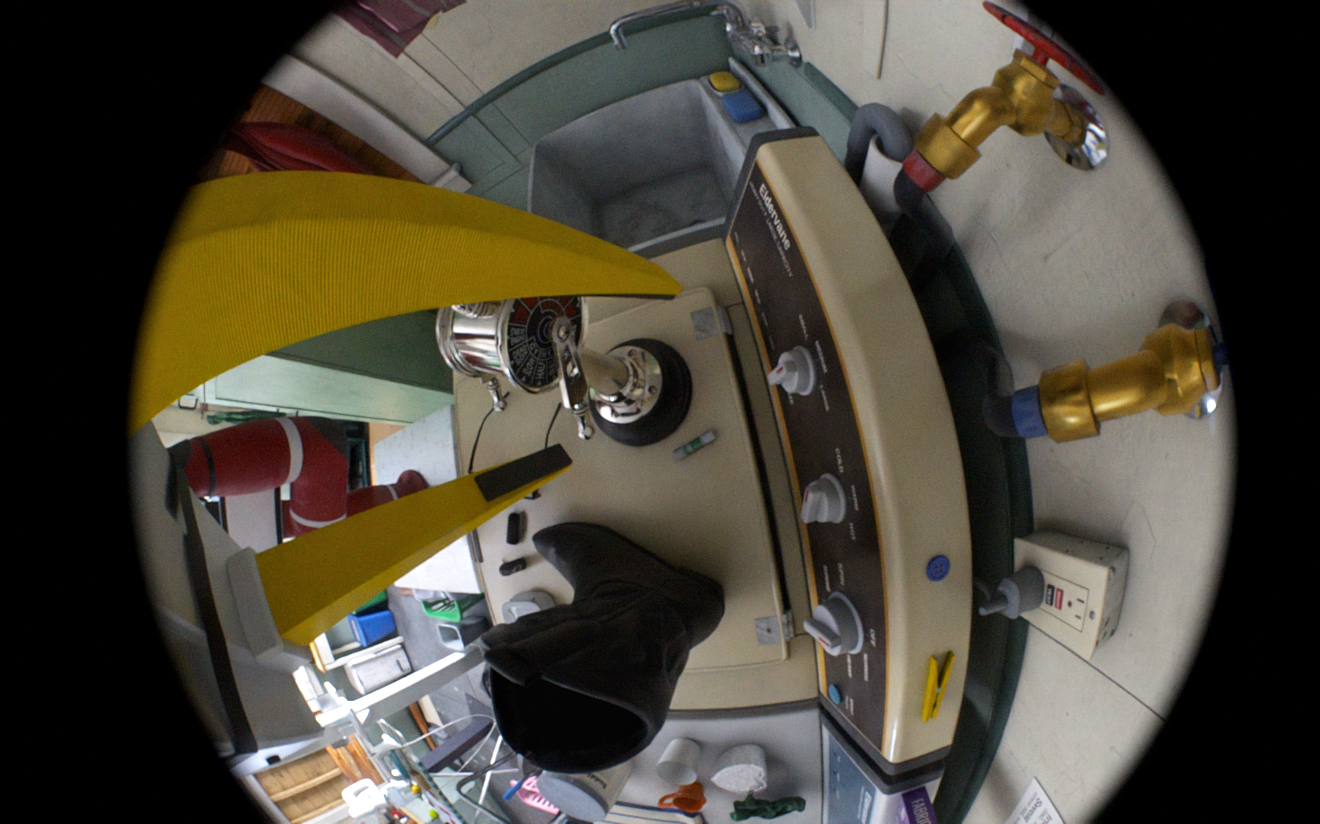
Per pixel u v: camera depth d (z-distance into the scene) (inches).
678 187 33.71
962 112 2.54
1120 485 3.27
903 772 7.71
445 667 48.54
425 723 71.27
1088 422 2.53
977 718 8.94
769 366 15.36
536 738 6.33
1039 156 2.71
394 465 29.70
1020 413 3.95
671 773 14.80
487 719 63.64
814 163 9.44
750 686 15.77
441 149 21.41
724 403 16.15
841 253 9.19
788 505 15.95
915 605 8.15
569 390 8.40
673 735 16.62
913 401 8.54
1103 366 2.20
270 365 19.68
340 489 16.22
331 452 14.88
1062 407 2.96
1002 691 7.36
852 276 9.10
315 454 13.19
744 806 12.98
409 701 36.85
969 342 8.15
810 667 15.07
